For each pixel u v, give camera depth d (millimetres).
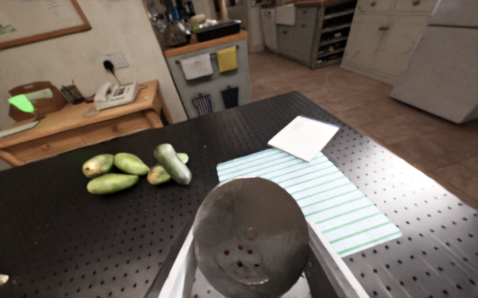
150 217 456
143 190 532
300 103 759
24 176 696
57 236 461
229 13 6158
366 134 1514
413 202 374
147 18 984
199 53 1186
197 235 88
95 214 494
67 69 1039
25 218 527
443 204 362
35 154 915
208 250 86
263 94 2433
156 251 388
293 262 84
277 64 3281
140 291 337
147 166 614
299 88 2385
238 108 819
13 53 937
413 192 394
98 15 927
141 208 483
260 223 89
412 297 270
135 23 985
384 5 1882
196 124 774
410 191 393
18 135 846
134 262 379
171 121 1342
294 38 2964
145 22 993
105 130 928
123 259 387
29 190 624
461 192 1026
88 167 505
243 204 92
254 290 81
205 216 91
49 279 382
